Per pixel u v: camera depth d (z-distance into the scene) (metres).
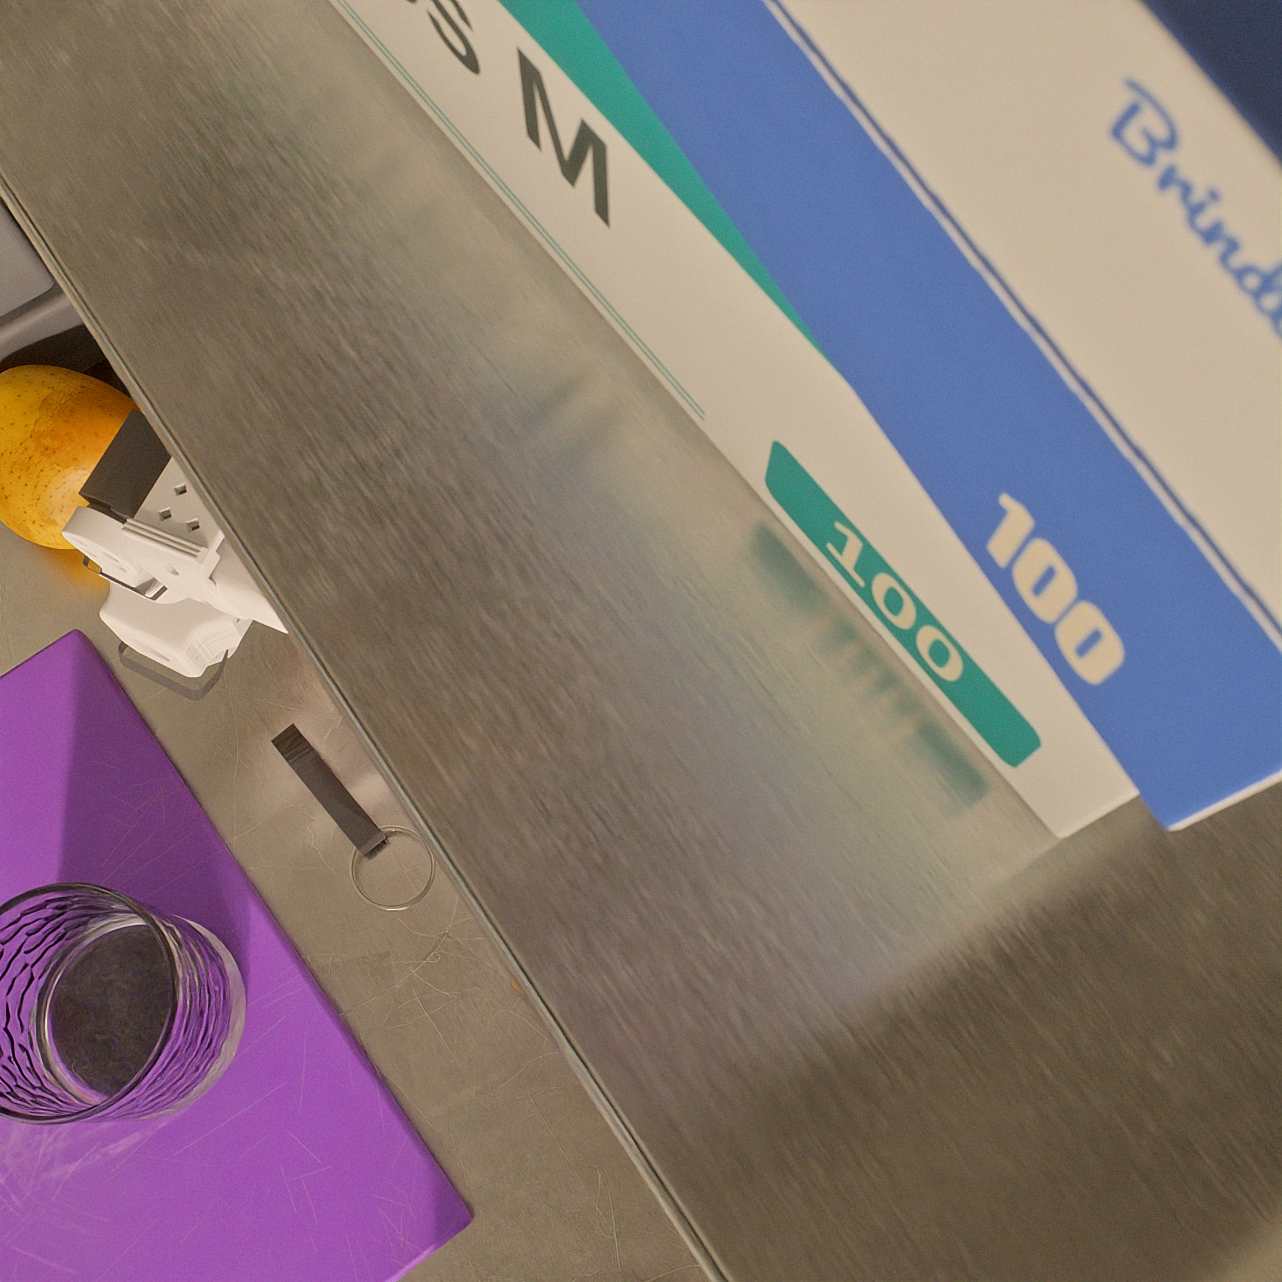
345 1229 0.565
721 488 0.200
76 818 0.614
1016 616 0.127
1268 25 0.074
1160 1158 0.174
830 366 0.154
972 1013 0.179
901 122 0.102
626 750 0.189
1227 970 0.180
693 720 0.191
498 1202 0.579
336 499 0.200
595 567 0.197
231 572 0.405
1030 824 0.186
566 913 0.183
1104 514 0.104
